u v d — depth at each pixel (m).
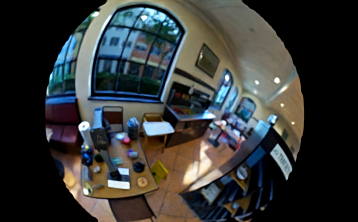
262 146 0.233
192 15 0.662
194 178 1.239
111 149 0.588
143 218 0.229
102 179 0.300
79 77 0.456
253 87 2.880
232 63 2.086
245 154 0.363
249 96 4.048
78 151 0.506
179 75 1.424
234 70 2.415
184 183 1.102
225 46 1.448
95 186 0.182
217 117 3.949
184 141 1.947
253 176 0.318
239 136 2.460
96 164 0.368
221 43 1.354
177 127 1.417
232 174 0.413
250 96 3.978
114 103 1.057
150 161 1.317
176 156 1.641
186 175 1.271
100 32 0.294
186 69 1.417
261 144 0.242
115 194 0.261
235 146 1.929
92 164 0.335
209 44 1.258
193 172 1.368
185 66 1.366
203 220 0.344
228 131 2.109
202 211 0.536
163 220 0.382
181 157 1.655
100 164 0.396
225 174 0.409
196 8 0.489
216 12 0.417
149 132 1.052
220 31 0.976
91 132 0.233
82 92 0.600
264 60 0.733
